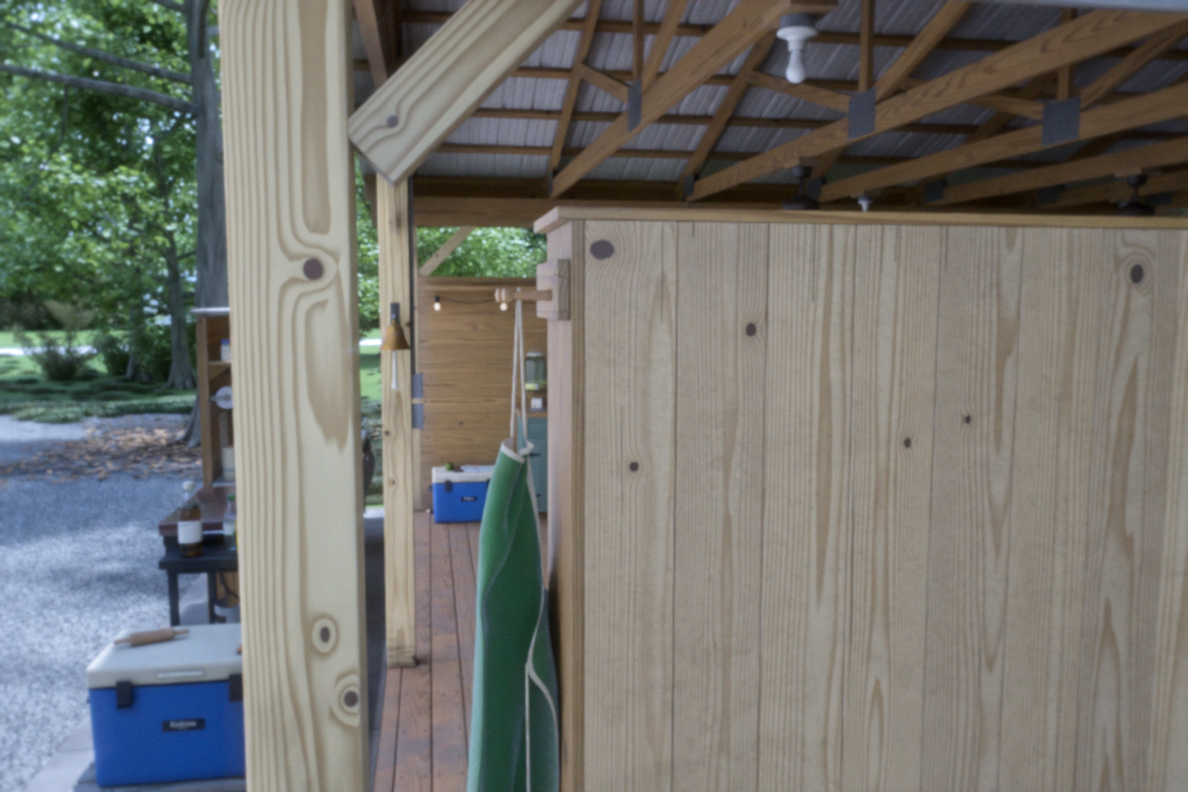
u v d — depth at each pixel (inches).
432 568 263.38
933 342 59.68
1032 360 60.94
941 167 256.18
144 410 607.84
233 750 126.01
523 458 62.65
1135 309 61.81
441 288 322.54
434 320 326.75
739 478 58.44
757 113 305.68
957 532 61.27
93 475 398.49
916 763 62.45
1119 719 64.71
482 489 315.95
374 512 331.36
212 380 198.10
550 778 66.37
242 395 46.01
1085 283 61.02
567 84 284.46
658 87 171.90
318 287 46.10
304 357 46.32
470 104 47.43
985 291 59.92
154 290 867.59
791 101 299.44
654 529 57.85
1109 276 61.26
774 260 57.42
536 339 333.26
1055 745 64.07
